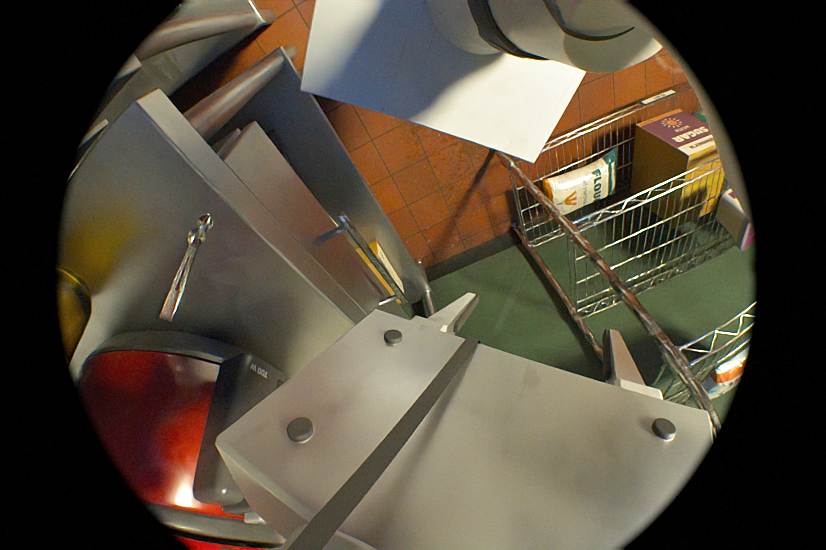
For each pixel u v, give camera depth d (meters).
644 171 1.006
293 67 0.683
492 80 0.357
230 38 0.609
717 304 0.830
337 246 0.435
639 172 1.036
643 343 0.879
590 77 0.981
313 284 0.317
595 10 0.095
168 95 0.660
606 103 1.052
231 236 0.261
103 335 0.320
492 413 0.074
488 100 0.374
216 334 0.347
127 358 0.266
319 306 0.339
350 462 0.062
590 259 0.666
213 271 0.283
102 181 0.204
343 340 0.100
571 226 0.730
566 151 1.175
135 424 0.226
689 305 0.876
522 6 0.155
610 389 0.080
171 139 0.199
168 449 0.227
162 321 0.319
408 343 0.099
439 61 0.336
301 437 0.065
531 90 0.371
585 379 0.084
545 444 0.066
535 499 0.054
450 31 0.297
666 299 0.924
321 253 0.376
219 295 0.306
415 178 1.168
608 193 1.070
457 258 1.452
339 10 0.286
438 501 0.055
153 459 0.215
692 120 0.848
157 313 0.309
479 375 0.086
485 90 0.365
